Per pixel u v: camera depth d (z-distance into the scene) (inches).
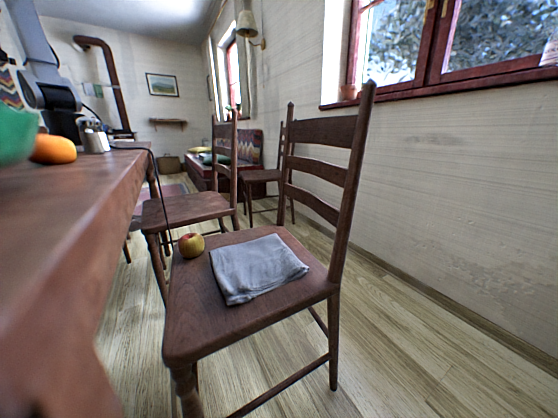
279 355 30.06
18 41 19.35
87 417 4.44
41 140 12.64
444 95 32.98
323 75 55.19
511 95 26.79
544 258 26.84
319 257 53.39
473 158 31.20
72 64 129.60
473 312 34.45
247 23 70.80
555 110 24.05
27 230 4.54
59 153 13.21
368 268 49.06
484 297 33.07
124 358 29.71
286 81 69.91
